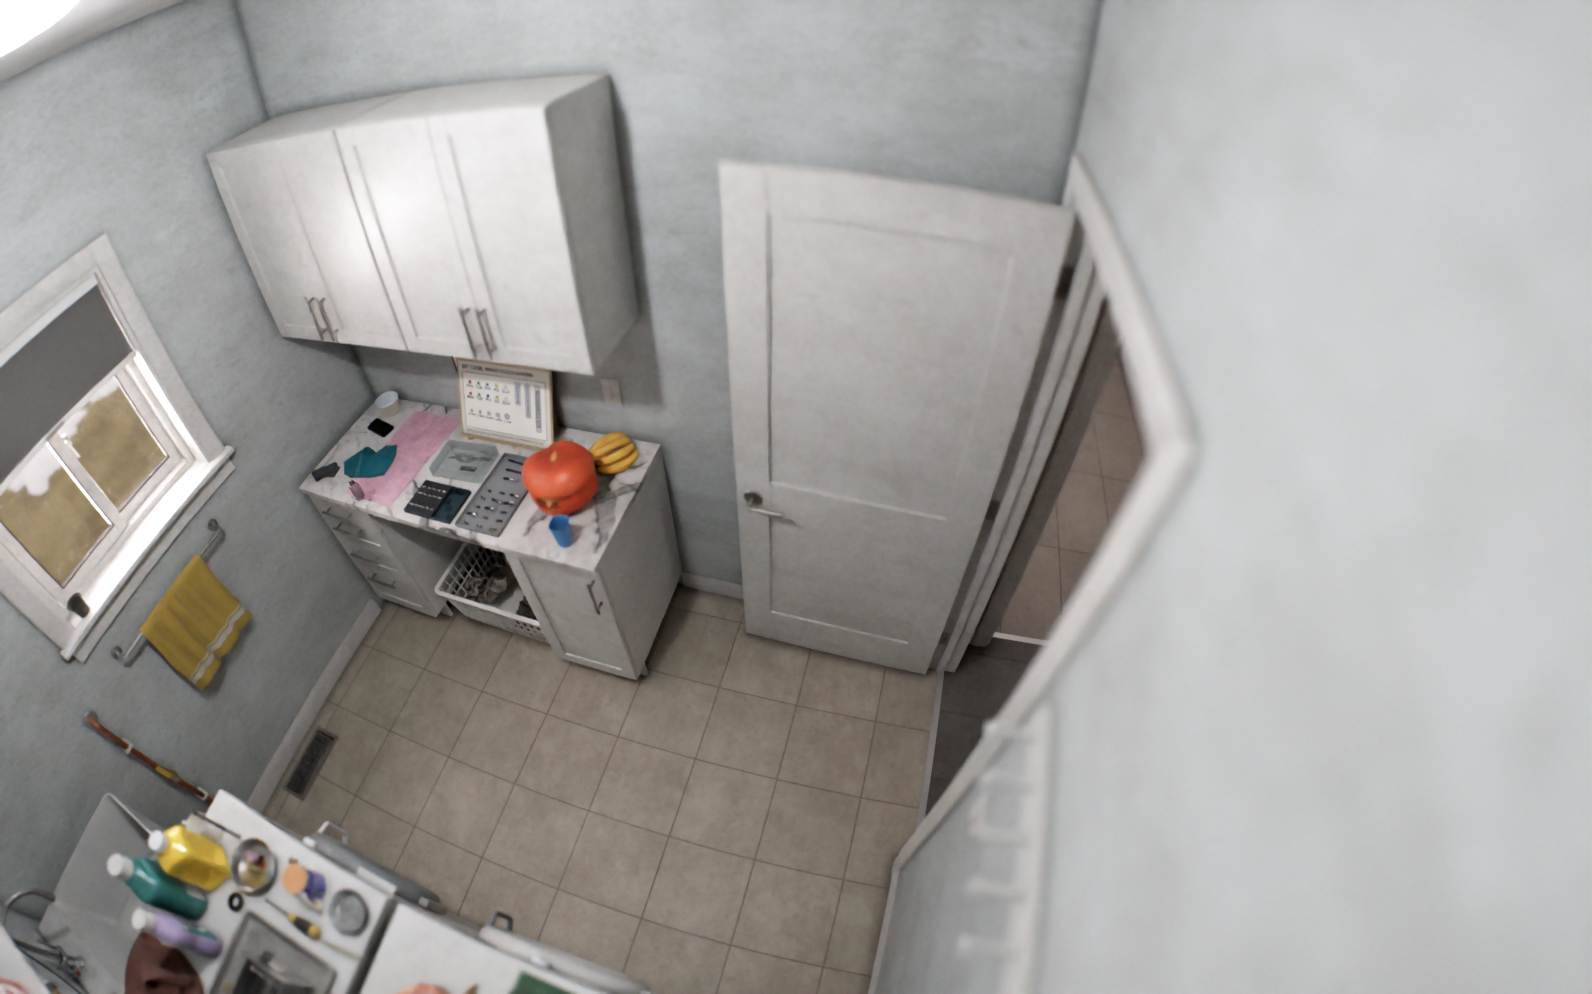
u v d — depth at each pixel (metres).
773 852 2.203
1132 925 0.479
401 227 1.589
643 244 1.839
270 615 2.209
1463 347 0.238
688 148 1.596
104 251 1.266
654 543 2.552
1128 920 0.490
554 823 2.254
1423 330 0.274
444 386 2.511
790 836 2.247
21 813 1.030
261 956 0.998
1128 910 0.498
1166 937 0.415
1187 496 0.615
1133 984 0.432
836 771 2.430
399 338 1.894
